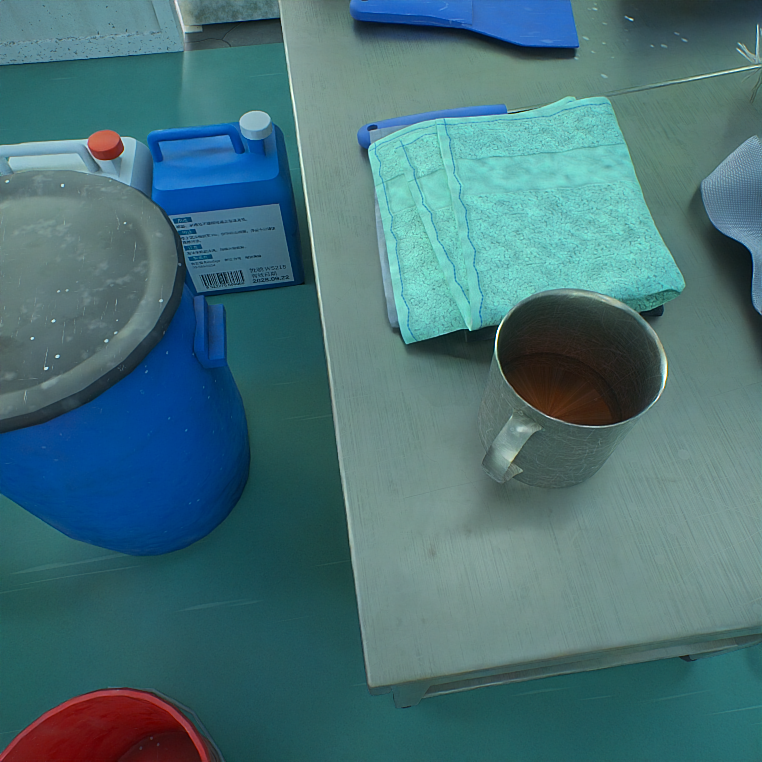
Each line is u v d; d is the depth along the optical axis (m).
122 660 1.079
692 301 0.405
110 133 1.230
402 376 0.378
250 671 1.066
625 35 0.565
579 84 0.529
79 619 1.116
